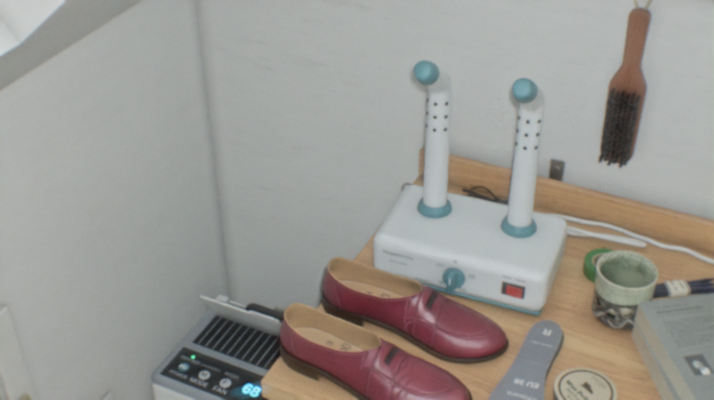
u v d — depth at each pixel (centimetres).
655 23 131.0
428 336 125.6
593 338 128.6
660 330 121.4
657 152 141.3
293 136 171.8
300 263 189.1
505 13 140.2
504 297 131.1
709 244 142.2
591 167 147.7
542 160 151.0
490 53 144.9
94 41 143.5
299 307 124.2
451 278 129.8
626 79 133.3
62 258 149.6
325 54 158.8
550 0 136.0
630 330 129.7
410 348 127.4
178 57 164.4
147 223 168.7
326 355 119.8
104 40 145.5
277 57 163.7
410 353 126.7
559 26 137.5
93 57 144.2
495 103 149.2
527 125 124.1
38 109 136.2
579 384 118.4
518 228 133.3
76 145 145.8
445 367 124.6
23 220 139.3
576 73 140.3
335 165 171.1
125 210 161.7
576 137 146.1
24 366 145.8
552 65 141.4
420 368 118.6
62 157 143.6
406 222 136.7
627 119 134.8
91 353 163.3
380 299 126.6
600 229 147.6
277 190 181.0
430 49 149.2
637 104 132.8
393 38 151.2
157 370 170.0
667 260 141.5
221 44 167.7
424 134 158.6
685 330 121.3
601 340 128.3
